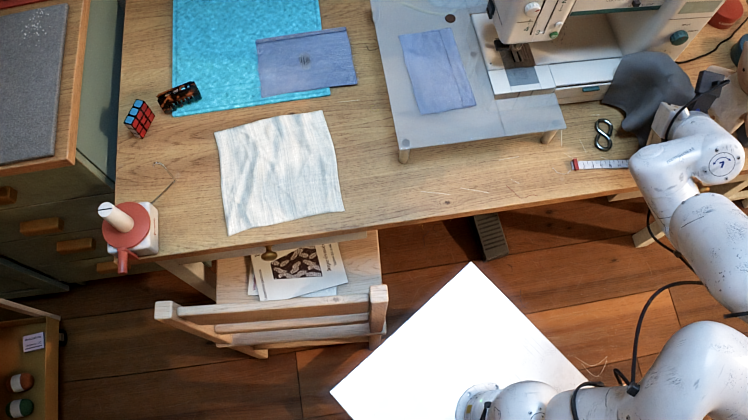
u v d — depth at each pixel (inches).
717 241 20.09
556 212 69.81
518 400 26.39
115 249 34.12
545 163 39.14
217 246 36.34
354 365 62.23
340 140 39.52
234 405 60.25
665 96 35.74
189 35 42.72
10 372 56.80
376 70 41.88
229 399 60.48
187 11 43.66
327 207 37.42
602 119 40.29
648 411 17.76
